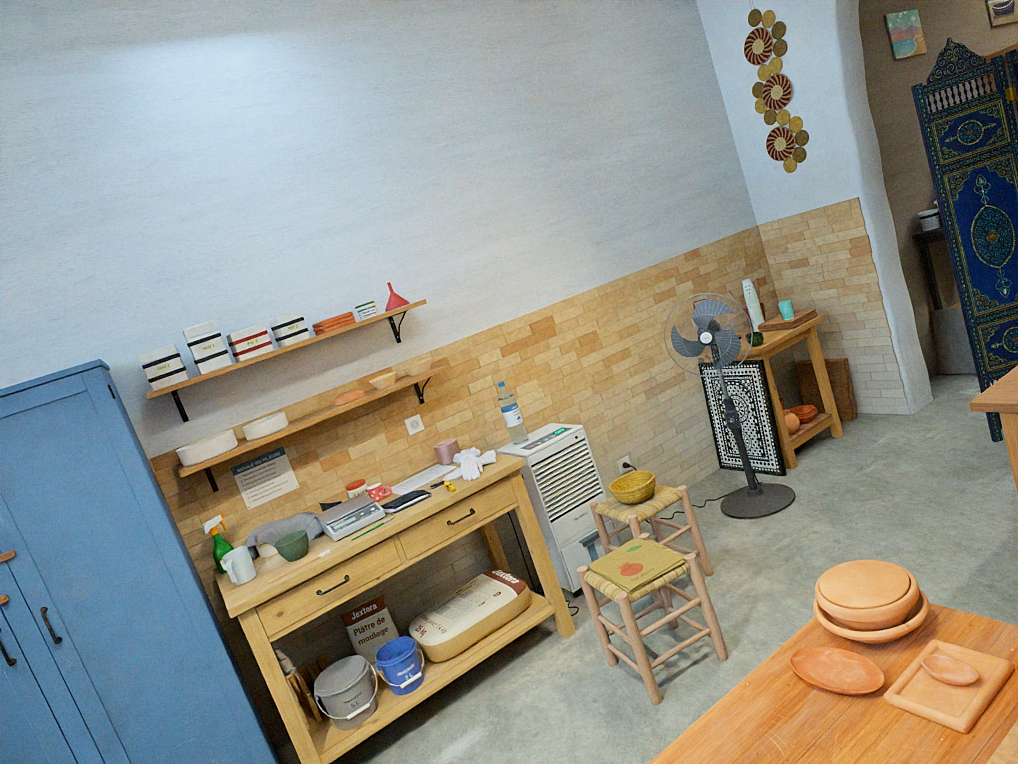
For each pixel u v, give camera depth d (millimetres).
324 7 3071
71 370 2112
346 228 3091
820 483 3577
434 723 2670
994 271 3231
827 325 4315
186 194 2759
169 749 2227
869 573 1275
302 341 2723
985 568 2477
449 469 3040
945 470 3272
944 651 1140
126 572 2181
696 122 4242
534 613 2932
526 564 3388
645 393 3946
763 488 3649
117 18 2654
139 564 2200
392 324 3183
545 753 2303
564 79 3737
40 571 2066
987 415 3368
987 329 3285
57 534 2091
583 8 3819
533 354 3564
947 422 3787
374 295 3148
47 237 2517
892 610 1175
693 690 2362
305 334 2784
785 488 3601
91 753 2113
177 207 2741
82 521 2125
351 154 3113
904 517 2988
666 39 4134
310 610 2393
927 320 4523
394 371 3174
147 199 2687
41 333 2499
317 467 2979
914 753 983
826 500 3375
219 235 2818
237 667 2613
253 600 2271
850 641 1253
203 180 2793
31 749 2042
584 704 2482
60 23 2558
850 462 3702
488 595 2963
